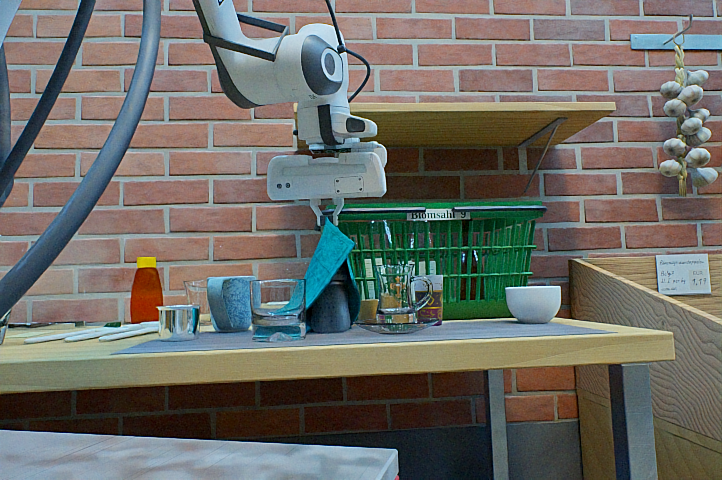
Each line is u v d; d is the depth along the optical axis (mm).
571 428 1427
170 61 1430
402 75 1482
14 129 1380
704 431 956
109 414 1339
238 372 679
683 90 1435
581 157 1503
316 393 1382
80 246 1367
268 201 1418
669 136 1530
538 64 1516
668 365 1049
